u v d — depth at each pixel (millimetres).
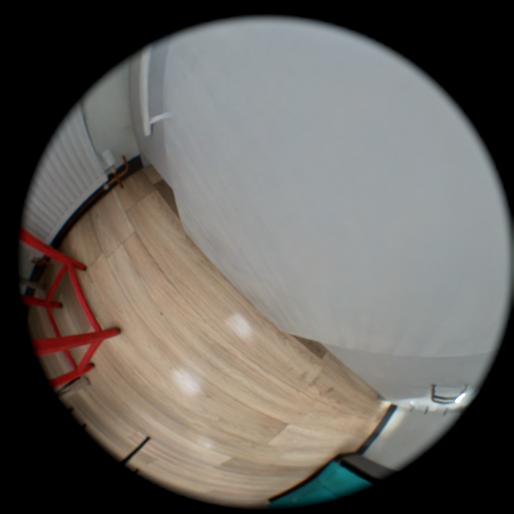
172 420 310
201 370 445
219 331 515
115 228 446
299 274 192
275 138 86
